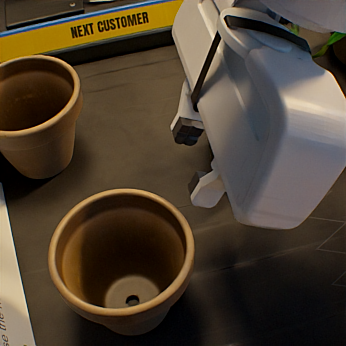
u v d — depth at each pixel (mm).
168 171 649
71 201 631
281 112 296
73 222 501
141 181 642
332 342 520
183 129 438
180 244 498
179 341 529
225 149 354
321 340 522
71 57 753
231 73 368
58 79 631
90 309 445
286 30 386
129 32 767
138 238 538
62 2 837
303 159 305
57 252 482
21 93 646
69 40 755
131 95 723
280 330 530
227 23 351
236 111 350
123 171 652
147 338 533
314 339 523
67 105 576
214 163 379
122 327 495
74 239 508
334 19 311
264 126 326
